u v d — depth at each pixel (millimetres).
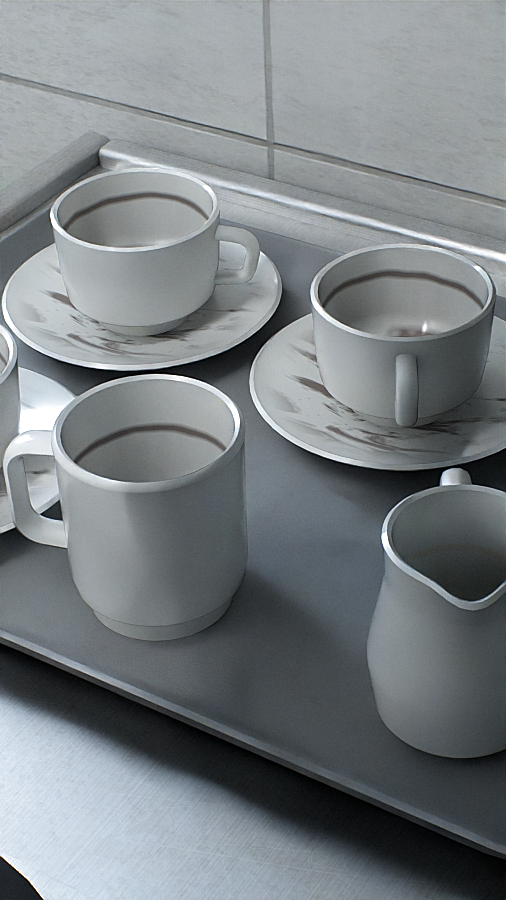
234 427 702
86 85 1096
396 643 639
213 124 1058
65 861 637
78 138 1077
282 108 1023
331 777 637
